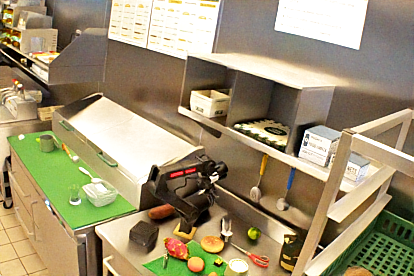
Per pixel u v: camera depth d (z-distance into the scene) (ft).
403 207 3.906
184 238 5.117
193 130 6.594
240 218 5.879
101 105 8.055
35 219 6.741
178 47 6.536
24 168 6.470
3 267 7.091
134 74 7.755
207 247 4.819
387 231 3.924
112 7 8.071
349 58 4.209
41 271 7.378
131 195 5.803
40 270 7.402
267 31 5.070
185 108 5.287
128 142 6.522
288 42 4.842
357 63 4.139
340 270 3.229
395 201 3.987
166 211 5.493
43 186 5.750
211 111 4.970
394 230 4.020
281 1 4.778
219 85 5.784
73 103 8.246
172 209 5.581
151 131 6.865
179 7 6.353
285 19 4.790
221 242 4.931
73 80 8.238
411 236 3.669
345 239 2.910
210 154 6.357
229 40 5.633
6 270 7.033
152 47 7.117
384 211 3.940
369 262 3.381
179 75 6.654
